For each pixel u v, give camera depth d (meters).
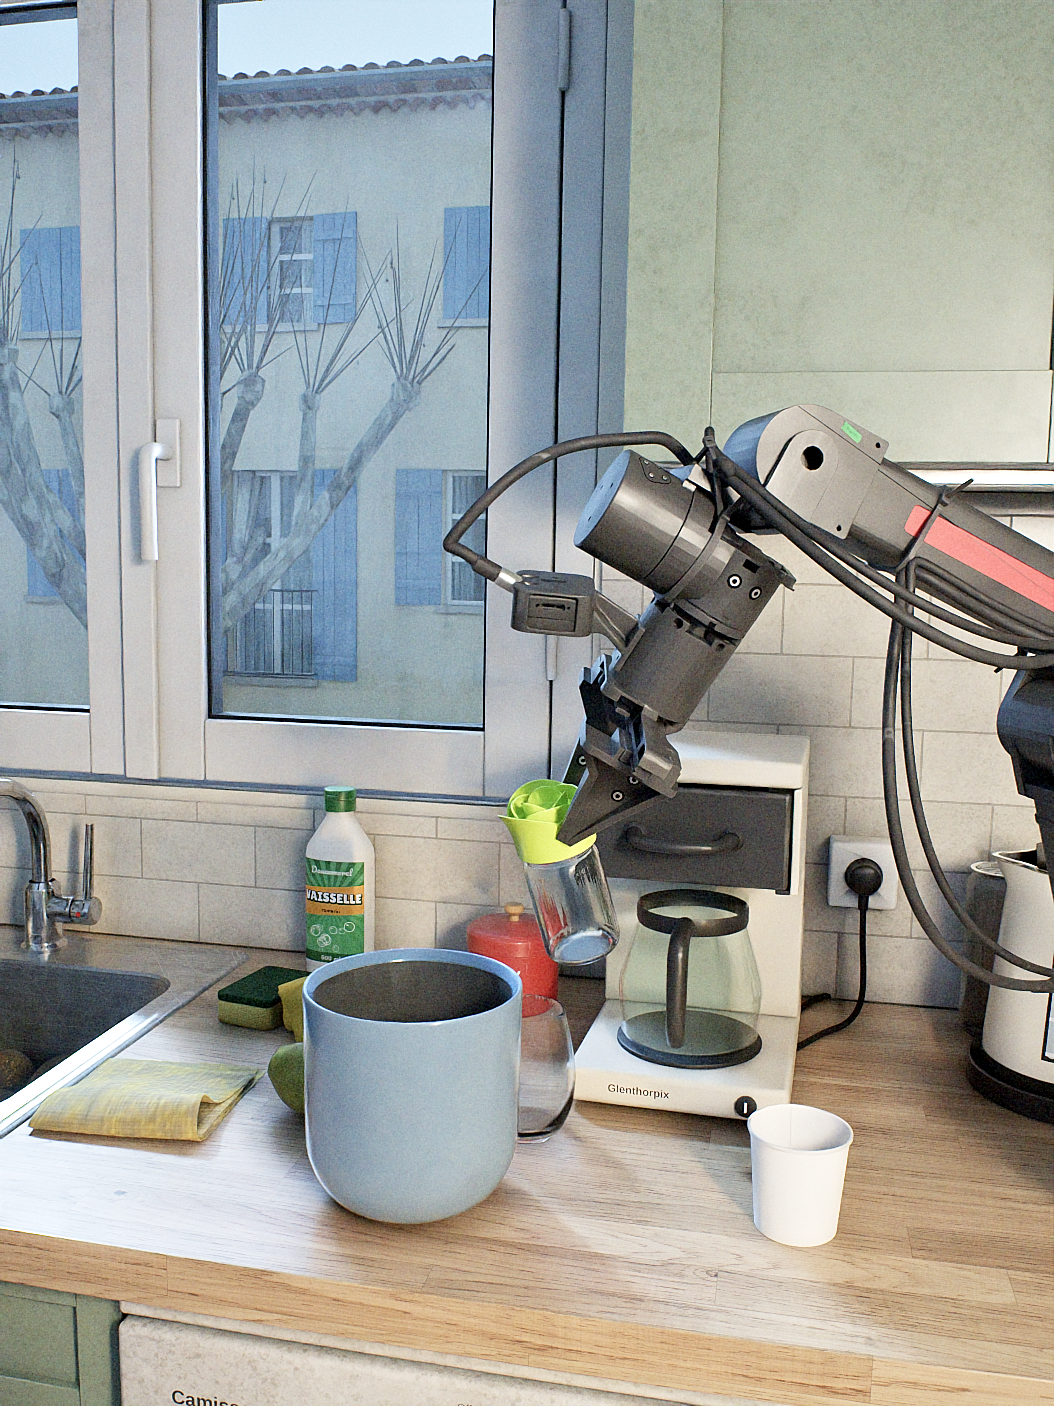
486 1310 0.758
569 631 0.686
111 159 1.390
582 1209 0.872
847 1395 0.715
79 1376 0.878
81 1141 0.958
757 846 0.977
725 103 0.936
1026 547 0.696
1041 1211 0.877
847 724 1.276
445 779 1.393
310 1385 0.814
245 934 1.451
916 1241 0.836
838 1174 0.826
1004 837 1.256
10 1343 0.897
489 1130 0.832
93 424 1.433
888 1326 0.740
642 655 0.691
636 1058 1.056
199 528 1.420
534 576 0.707
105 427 1.430
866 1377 0.712
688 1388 0.736
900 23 0.903
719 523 0.659
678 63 0.932
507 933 1.238
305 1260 0.801
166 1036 1.175
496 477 1.339
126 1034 1.169
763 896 1.149
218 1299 0.798
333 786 1.350
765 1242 0.833
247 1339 0.829
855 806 1.284
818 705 1.280
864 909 1.238
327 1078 0.821
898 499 0.678
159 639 1.447
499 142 1.296
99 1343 0.870
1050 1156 0.961
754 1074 1.025
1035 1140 0.989
